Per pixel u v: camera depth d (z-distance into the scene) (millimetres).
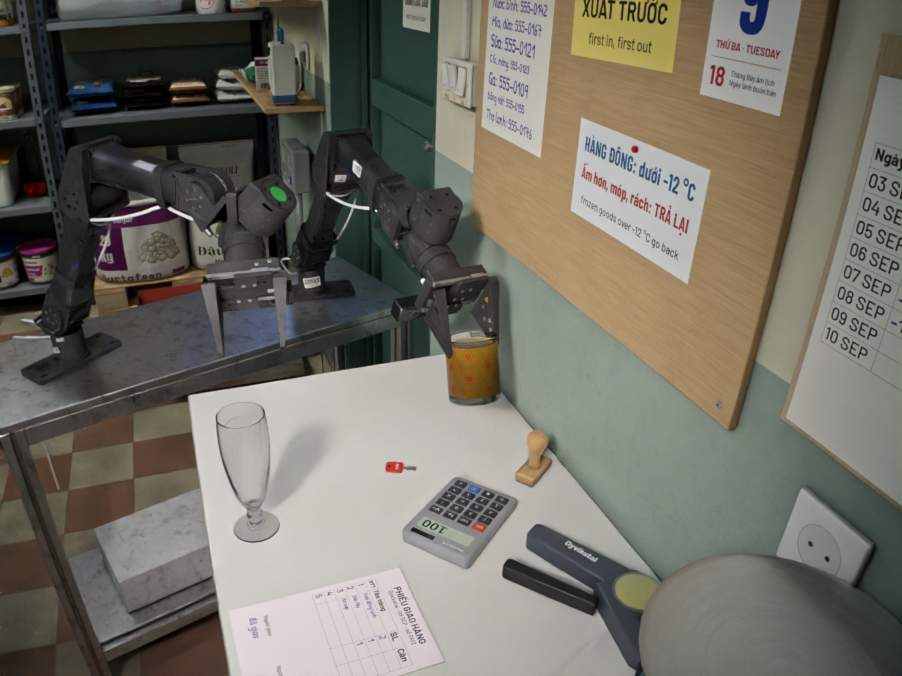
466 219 1270
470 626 789
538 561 882
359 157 1196
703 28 631
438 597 826
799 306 598
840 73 516
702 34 634
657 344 782
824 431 572
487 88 1079
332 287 1612
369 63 2083
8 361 1291
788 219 588
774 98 569
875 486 531
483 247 1219
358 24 2040
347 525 928
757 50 576
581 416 990
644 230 771
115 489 2085
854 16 493
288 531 913
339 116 2151
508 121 1031
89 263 1182
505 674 733
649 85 721
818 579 561
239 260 961
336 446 1080
